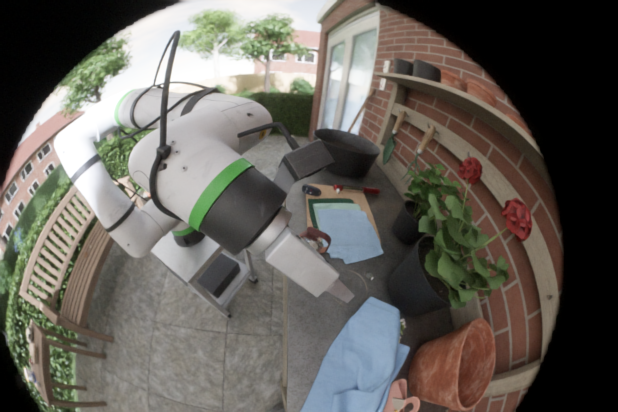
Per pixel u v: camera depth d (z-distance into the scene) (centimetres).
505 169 11.4
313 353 30.8
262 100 232.7
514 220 6.0
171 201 15.3
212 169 14.1
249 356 102.2
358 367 27.4
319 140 15.2
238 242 17.1
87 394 53.7
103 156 117.7
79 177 19.5
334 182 60.5
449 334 22.2
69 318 59.8
